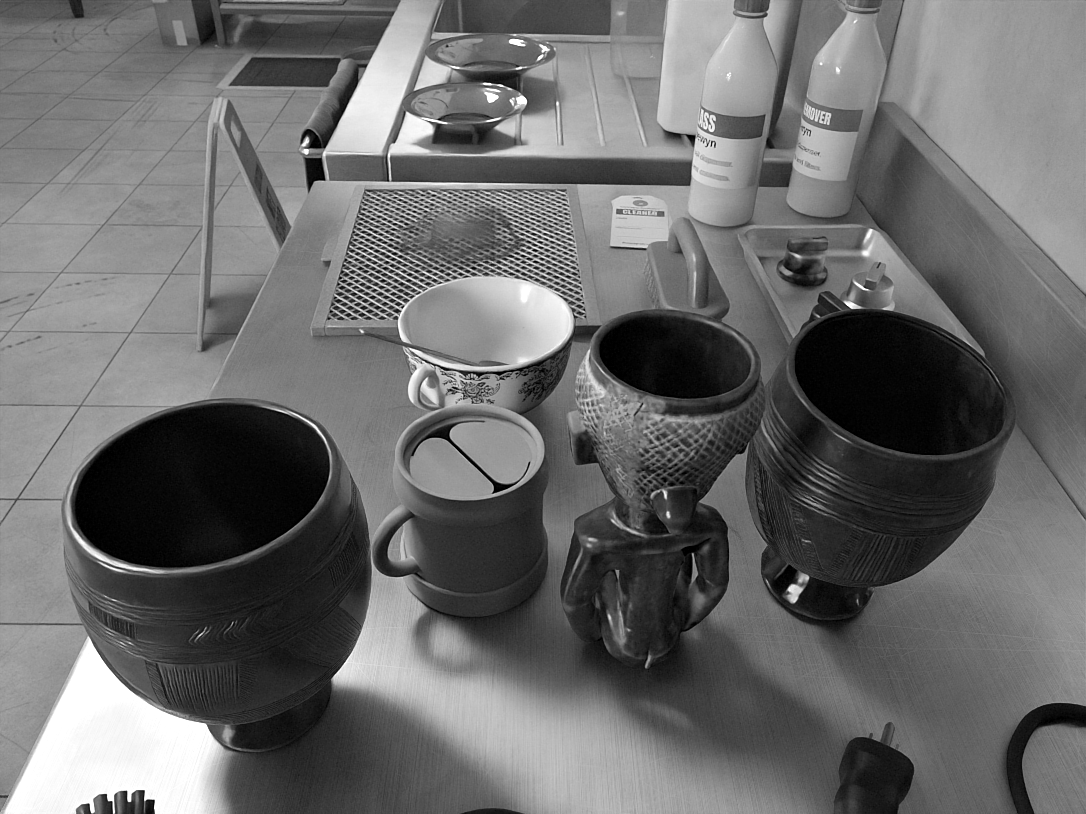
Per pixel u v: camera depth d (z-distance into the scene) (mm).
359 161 1053
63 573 1705
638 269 854
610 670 485
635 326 409
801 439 426
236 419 419
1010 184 734
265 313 777
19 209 2990
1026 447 646
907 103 936
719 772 438
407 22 1530
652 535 423
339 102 1295
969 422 471
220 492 447
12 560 1729
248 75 4192
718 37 1059
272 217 2234
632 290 821
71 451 1993
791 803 426
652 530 421
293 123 3695
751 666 489
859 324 480
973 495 420
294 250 873
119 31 4777
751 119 858
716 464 373
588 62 1399
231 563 332
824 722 461
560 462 624
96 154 3389
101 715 458
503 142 1127
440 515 467
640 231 916
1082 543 569
